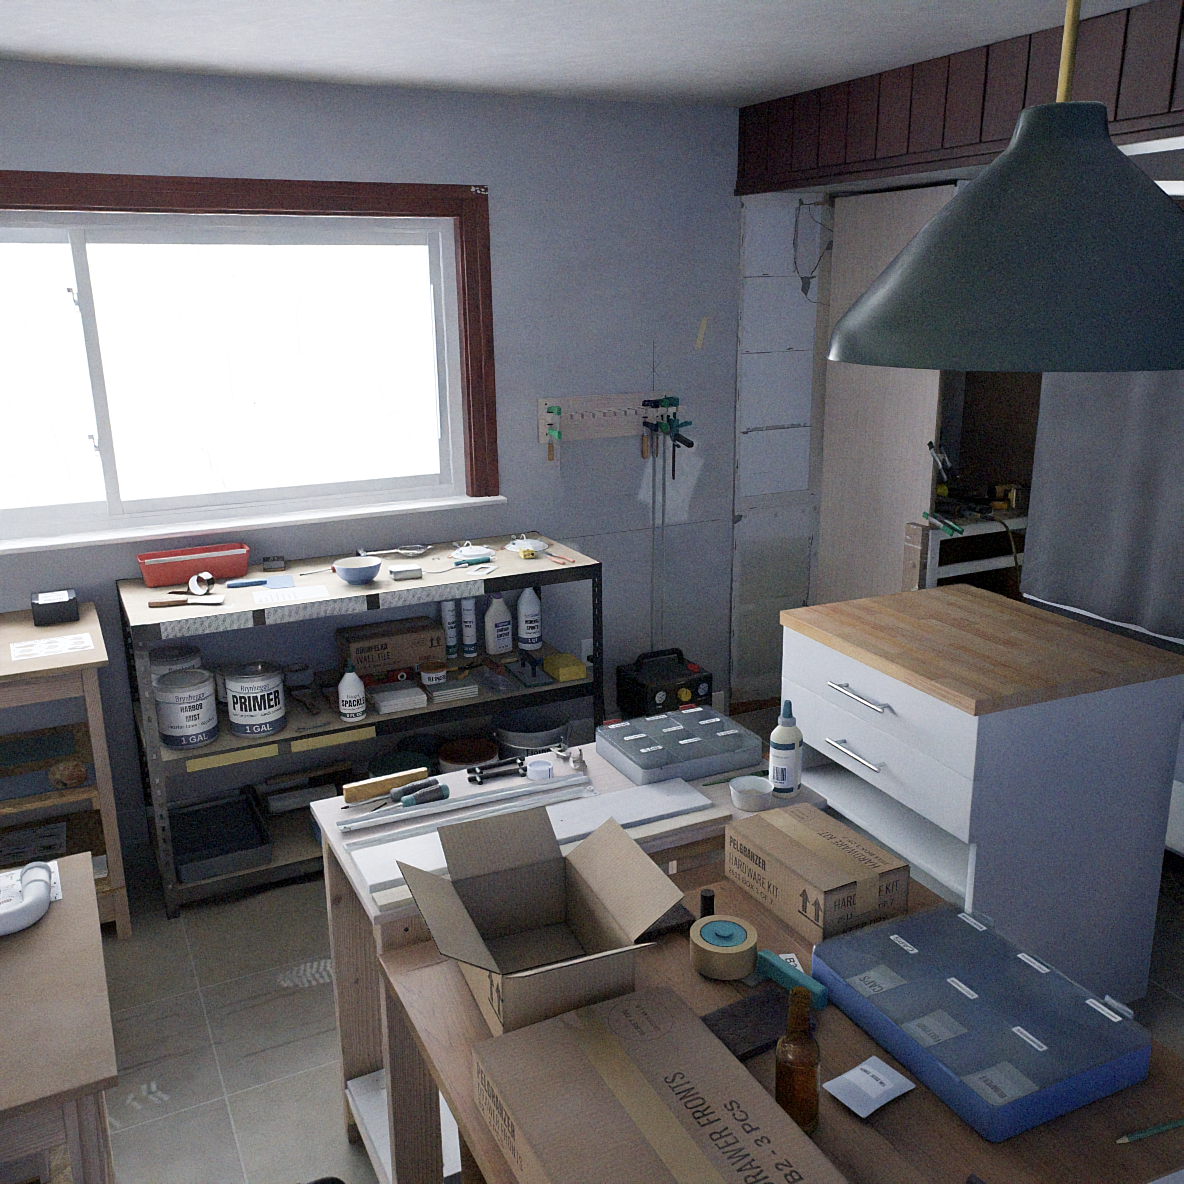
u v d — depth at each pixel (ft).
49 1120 4.825
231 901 11.362
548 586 14.103
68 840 11.508
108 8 8.437
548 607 14.174
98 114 10.795
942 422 16.287
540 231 12.960
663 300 13.858
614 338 13.689
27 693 9.879
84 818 11.968
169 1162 8.066
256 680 11.030
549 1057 4.854
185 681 10.928
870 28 9.420
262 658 12.721
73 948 5.663
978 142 10.441
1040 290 2.916
